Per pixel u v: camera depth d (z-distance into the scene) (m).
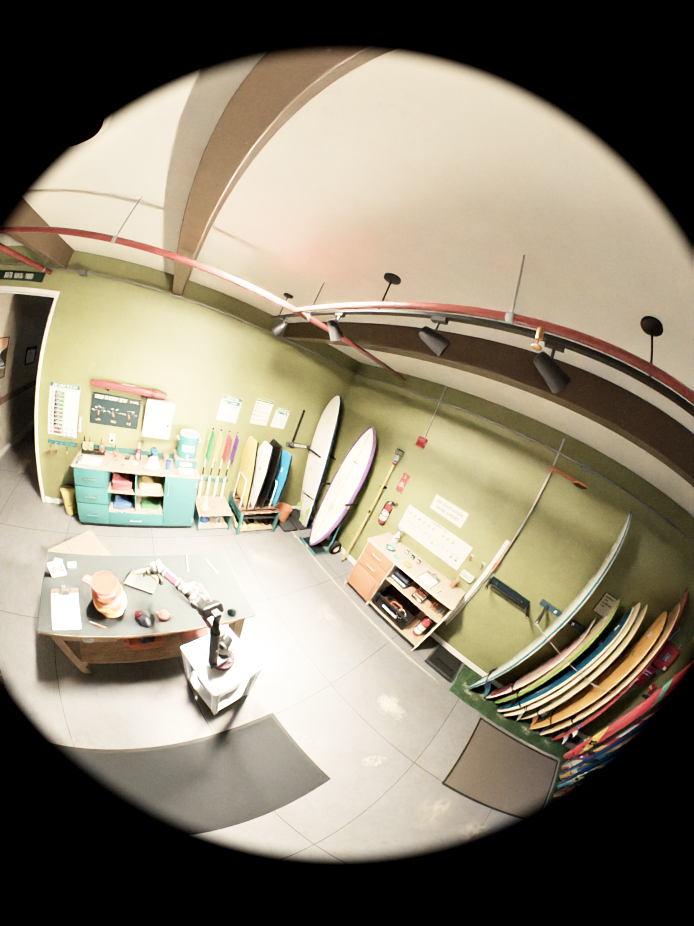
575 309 0.498
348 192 0.497
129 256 1.186
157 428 2.317
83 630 0.557
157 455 2.538
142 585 1.113
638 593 0.839
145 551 2.086
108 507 1.926
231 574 1.676
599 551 1.384
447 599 2.191
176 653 1.137
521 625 1.812
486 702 1.467
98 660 0.644
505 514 2.266
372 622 2.597
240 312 2.490
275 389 3.323
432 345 0.848
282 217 0.721
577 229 0.211
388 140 0.232
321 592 2.847
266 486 3.360
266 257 1.176
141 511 2.274
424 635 2.436
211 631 0.759
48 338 1.015
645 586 0.791
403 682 1.775
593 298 0.382
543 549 1.876
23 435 1.759
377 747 0.979
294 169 0.406
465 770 0.603
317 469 3.919
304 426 3.964
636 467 1.086
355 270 1.086
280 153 0.325
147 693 0.777
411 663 2.059
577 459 1.733
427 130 0.163
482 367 1.216
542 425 2.054
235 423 3.147
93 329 1.410
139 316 1.732
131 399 2.057
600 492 1.494
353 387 4.165
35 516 1.204
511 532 2.181
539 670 1.251
